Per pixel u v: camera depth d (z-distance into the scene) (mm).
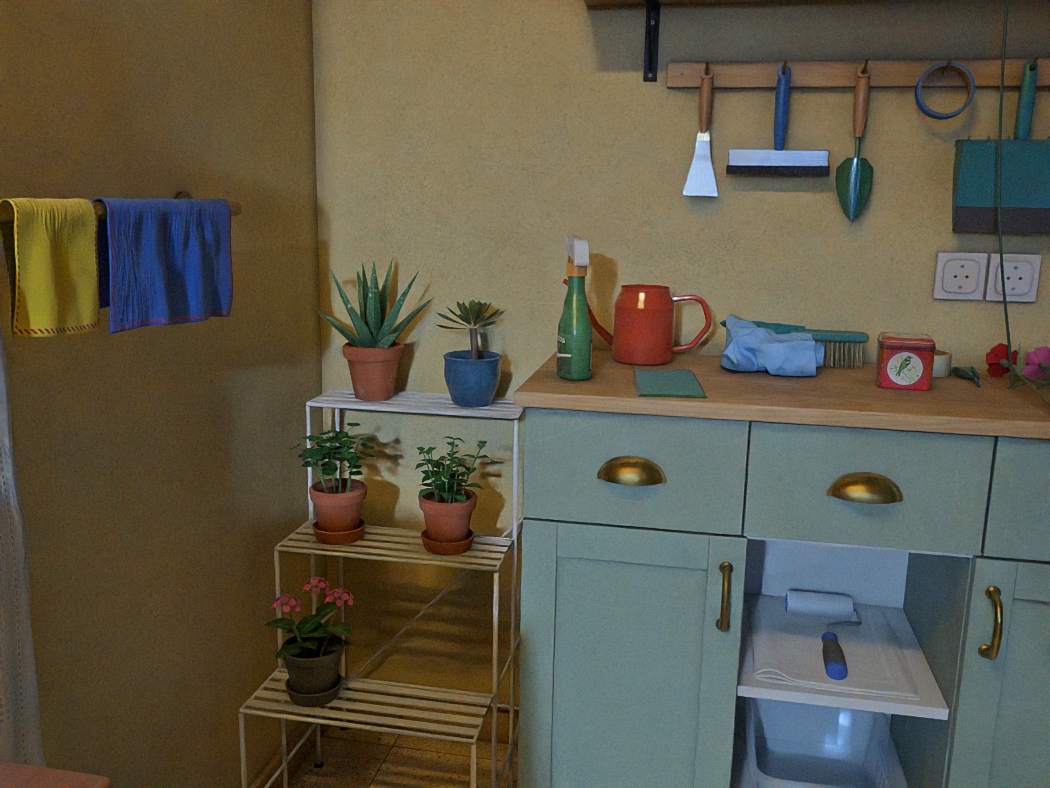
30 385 1095
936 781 1458
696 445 1374
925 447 1310
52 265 986
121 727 1311
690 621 1438
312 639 1579
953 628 1413
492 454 1886
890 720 1808
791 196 1676
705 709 1453
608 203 1743
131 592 1316
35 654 1129
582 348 1471
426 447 1911
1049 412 1312
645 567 1436
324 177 1842
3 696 934
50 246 984
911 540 1339
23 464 1091
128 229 1117
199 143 1422
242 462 1613
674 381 1479
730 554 1397
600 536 1432
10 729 944
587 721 1506
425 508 1618
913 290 1667
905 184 1635
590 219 1755
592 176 1739
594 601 1463
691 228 1722
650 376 1513
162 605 1395
